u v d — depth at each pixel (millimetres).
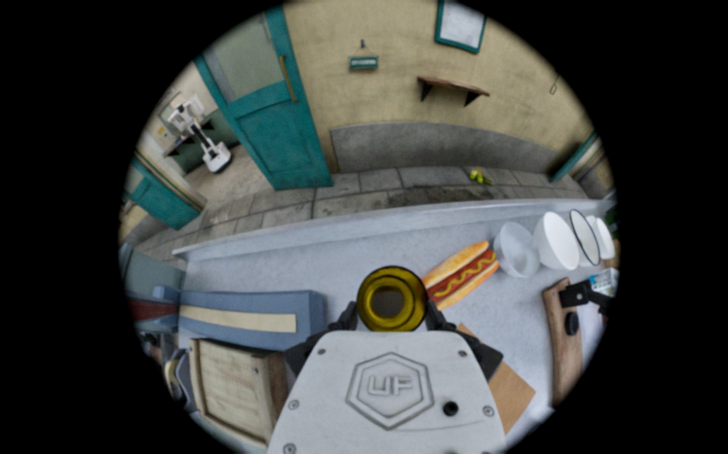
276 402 122
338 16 346
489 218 262
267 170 1286
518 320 182
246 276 244
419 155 1474
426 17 343
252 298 179
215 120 1730
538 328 166
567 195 1452
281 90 629
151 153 589
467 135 1223
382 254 254
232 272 248
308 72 669
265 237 219
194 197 1426
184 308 160
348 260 252
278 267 251
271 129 892
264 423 92
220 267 253
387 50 590
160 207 1011
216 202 1629
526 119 922
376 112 1045
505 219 273
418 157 1499
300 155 1150
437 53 581
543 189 1485
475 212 233
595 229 187
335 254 258
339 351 73
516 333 173
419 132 1218
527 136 1116
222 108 623
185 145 1777
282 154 1128
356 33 470
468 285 181
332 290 231
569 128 764
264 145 1020
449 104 964
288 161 1205
